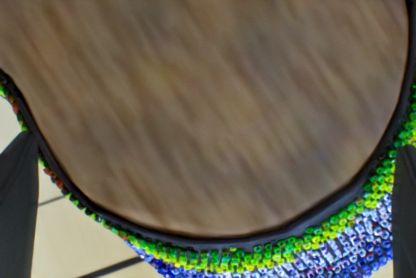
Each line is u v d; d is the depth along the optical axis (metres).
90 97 0.207
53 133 0.207
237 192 0.211
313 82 0.209
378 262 0.227
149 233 0.211
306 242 0.216
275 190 0.212
